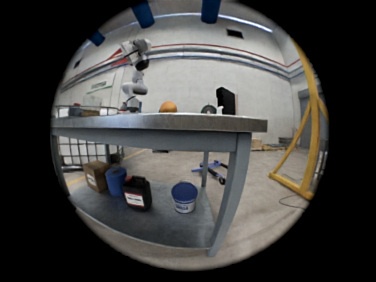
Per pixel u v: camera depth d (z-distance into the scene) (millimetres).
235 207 225
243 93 3461
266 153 2491
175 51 3299
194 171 1413
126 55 268
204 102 3525
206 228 366
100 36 2957
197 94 3517
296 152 2179
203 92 3507
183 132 223
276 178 951
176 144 225
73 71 3604
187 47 3415
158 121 188
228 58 3394
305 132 2656
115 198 501
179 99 3543
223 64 3420
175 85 3521
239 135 215
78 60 3503
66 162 685
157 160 1957
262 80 3392
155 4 2378
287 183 739
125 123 190
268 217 440
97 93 3621
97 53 3502
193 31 3347
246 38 3272
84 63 3554
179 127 188
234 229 425
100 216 298
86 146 912
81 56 3529
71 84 3655
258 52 3303
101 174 544
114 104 3620
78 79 3482
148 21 2945
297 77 2713
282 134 3479
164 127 188
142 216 413
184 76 3494
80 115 383
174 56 3338
